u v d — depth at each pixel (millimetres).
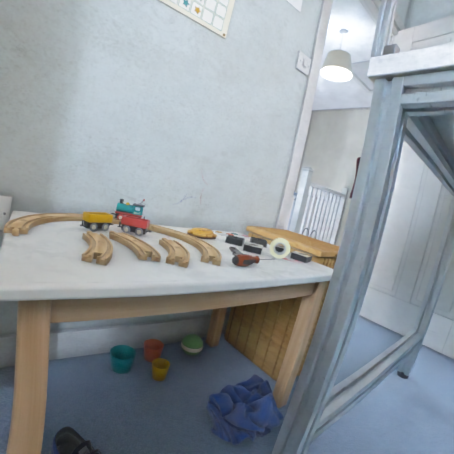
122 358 833
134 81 739
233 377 884
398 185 1594
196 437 609
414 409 847
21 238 425
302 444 439
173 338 1015
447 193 1374
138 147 796
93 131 706
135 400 683
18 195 625
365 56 2569
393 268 1574
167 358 911
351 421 752
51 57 597
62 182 687
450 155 637
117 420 603
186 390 773
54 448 450
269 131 1102
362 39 2307
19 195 626
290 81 1113
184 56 810
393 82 375
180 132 869
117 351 823
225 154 996
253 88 1004
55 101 628
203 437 614
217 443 604
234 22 885
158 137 827
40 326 320
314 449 632
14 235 426
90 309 370
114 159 761
